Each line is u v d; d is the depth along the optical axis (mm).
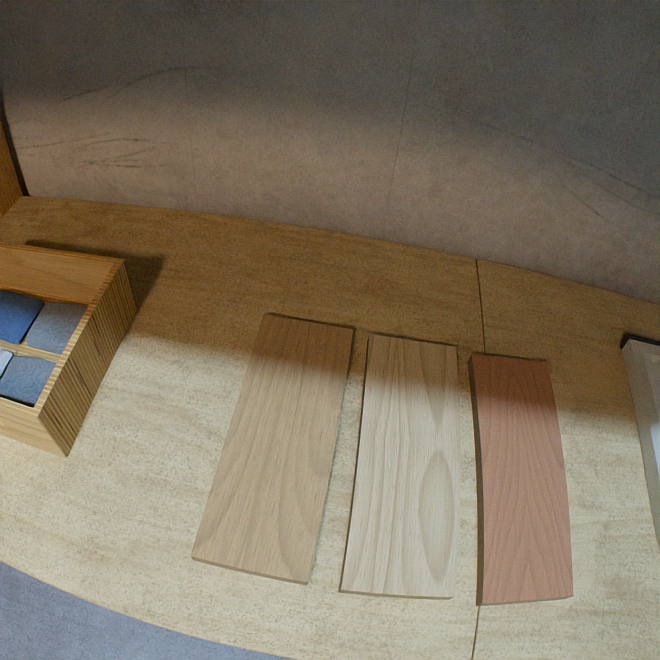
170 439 511
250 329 609
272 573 405
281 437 495
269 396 527
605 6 399
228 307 632
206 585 411
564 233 656
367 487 460
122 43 585
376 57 541
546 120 534
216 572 420
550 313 635
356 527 433
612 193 574
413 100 574
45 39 586
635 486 453
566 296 658
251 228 735
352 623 387
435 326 616
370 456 481
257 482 463
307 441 493
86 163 764
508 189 633
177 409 535
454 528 428
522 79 503
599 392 546
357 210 730
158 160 735
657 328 620
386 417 511
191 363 575
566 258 688
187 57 591
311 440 493
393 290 656
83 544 429
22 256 583
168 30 562
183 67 604
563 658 341
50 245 713
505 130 566
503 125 562
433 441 491
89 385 524
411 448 487
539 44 458
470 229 703
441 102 565
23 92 666
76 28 570
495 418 507
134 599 397
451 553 412
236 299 641
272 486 461
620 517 431
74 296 622
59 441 469
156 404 538
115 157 745
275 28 539
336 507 465
